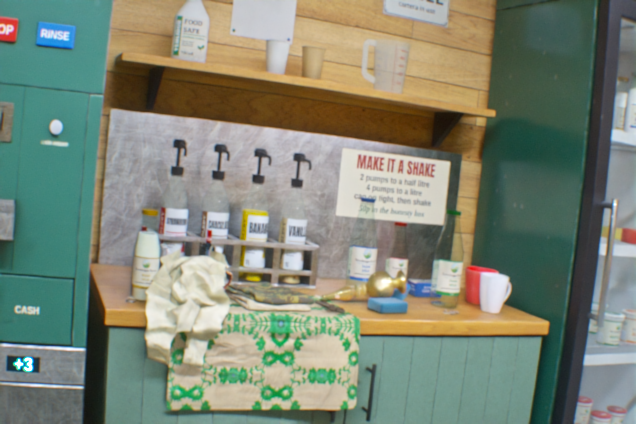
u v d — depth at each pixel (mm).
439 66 2617
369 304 2076
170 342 1721
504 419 2180
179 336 1760
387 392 2012
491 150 2628
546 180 2331
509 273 2482
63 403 1459
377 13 2505
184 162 2283
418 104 2368
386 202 2560
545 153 2343
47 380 1442
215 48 2308
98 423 1840
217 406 1818
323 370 1893
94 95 1427
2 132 1361
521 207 2445
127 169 2217
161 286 1785
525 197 2428
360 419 1989
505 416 2180
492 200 2604
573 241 2192
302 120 2442
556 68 2309
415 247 2622
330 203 2482
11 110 1363
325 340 1899
